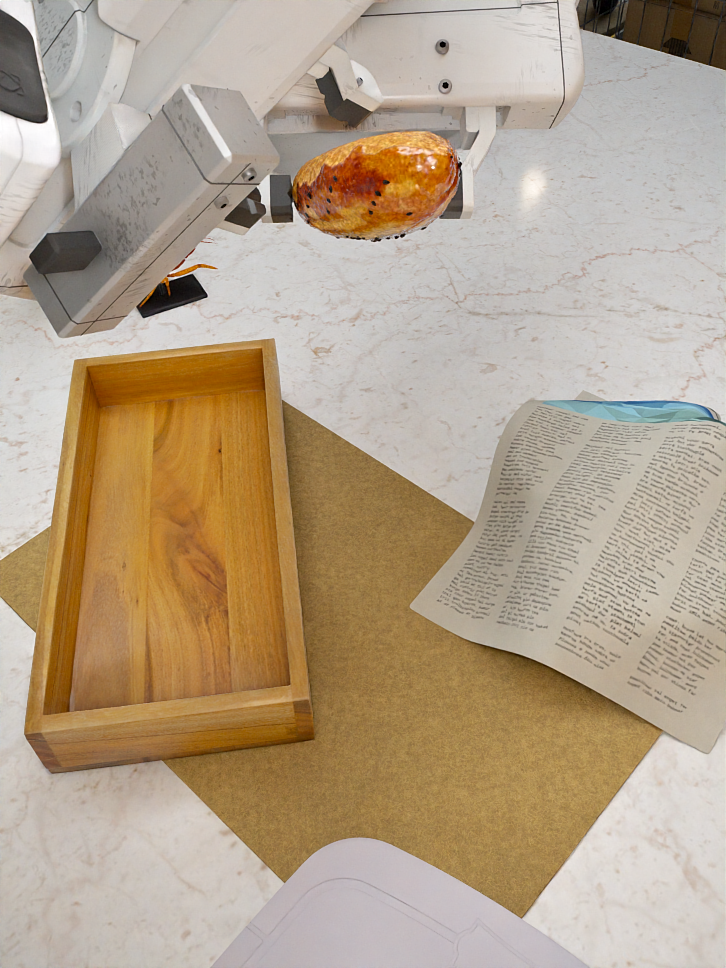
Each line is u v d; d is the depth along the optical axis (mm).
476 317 771
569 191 907
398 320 771
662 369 717
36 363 749
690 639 501
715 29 2063
